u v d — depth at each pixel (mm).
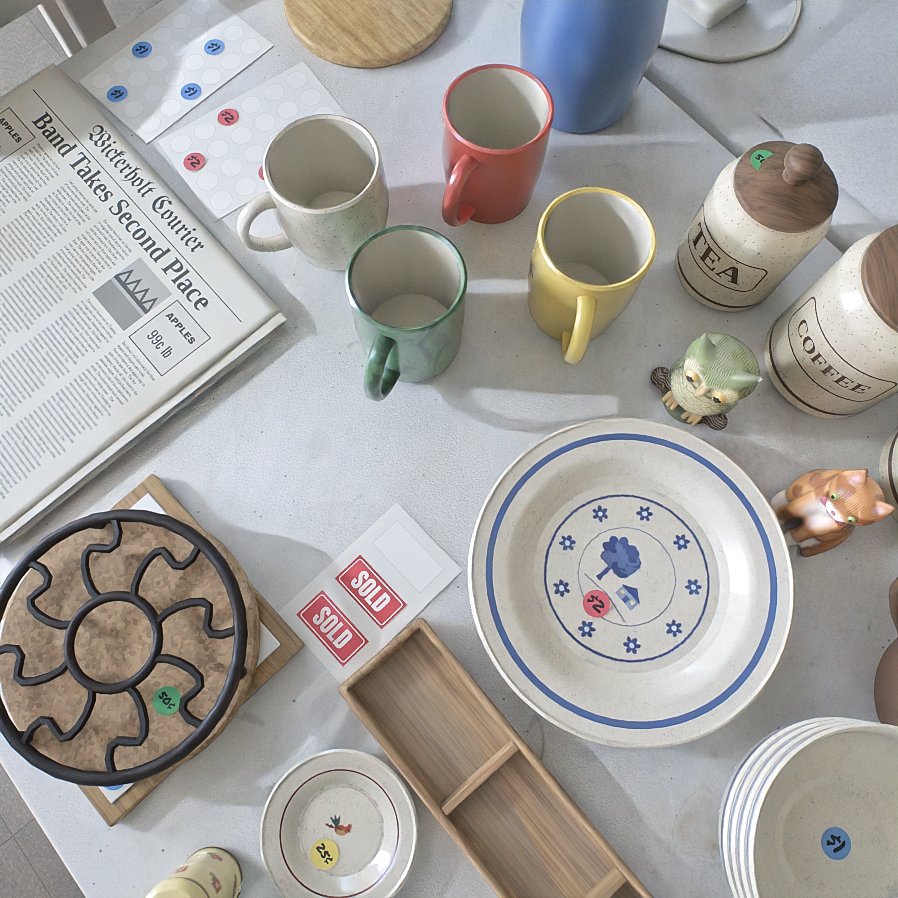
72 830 456
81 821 457
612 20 489
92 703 439
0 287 551
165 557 463
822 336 464
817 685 483
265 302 547
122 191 575
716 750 471
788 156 438
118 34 636
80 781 424
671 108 614
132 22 640
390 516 513
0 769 1143
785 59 631
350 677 463
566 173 595
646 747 439
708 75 625
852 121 599
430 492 519
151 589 474
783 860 410
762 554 474
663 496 499
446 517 514
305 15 622
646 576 483
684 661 467
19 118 595
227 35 634
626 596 479
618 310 500
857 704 479
